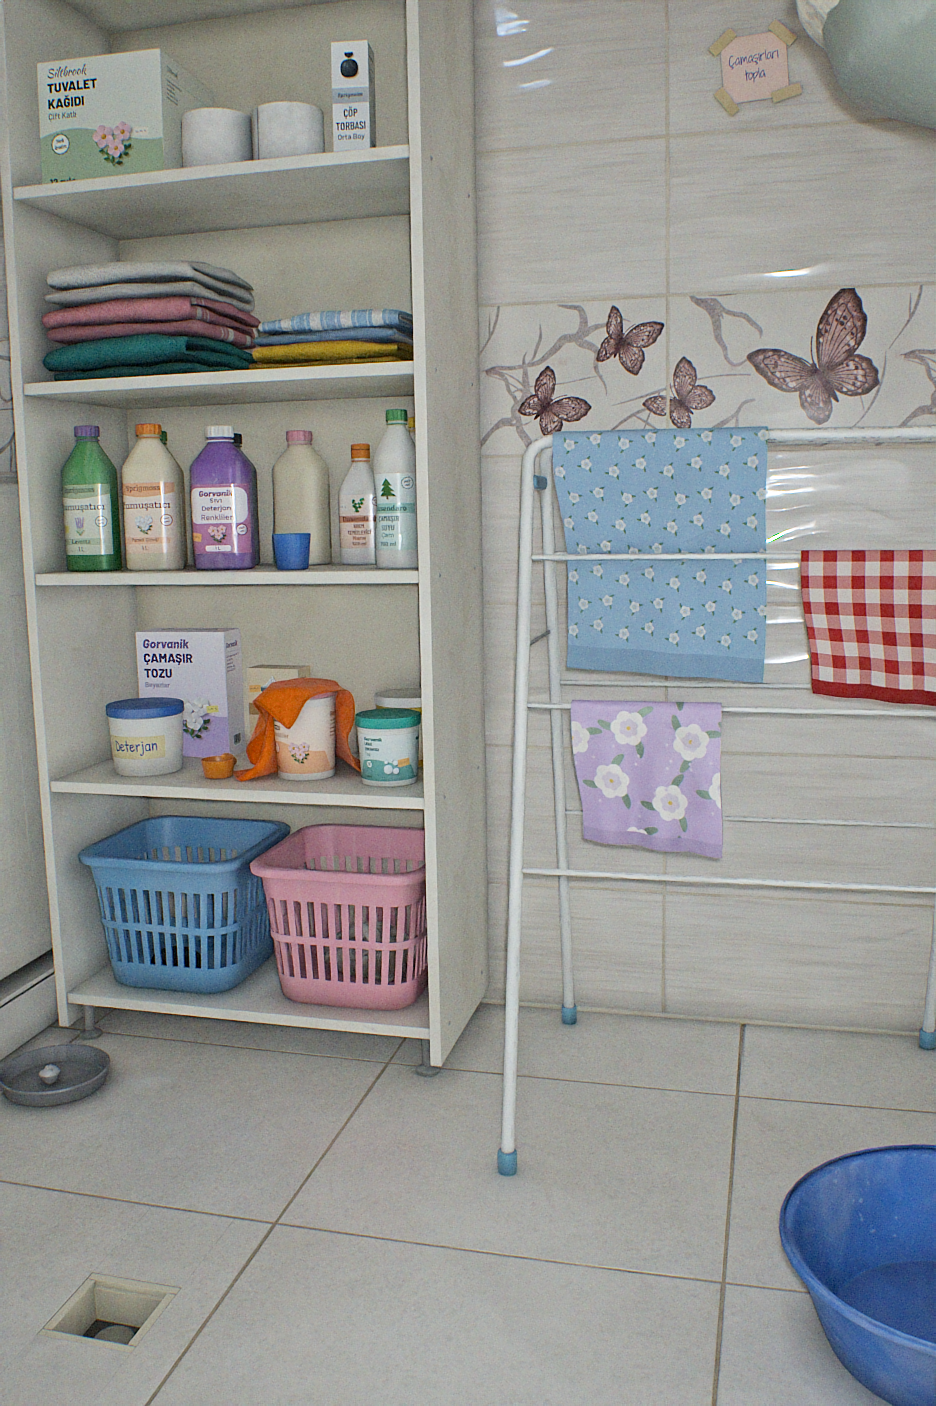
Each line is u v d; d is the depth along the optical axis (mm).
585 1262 1408
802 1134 1690
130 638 2204
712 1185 1566
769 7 1814
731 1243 1438
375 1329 1294
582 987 2136
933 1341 1239
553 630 1828
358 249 2021
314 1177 1605
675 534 1616
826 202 1839
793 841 2004
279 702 1900
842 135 1818
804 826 1996
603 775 1617
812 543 1924
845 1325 1153
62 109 1828
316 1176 1607
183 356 1842
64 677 1997
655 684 1829
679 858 2057
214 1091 1853
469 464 1955
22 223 1845
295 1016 1916
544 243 1954
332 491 2098
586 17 1882
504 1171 1601
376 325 1759
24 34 1826
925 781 1937
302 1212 1522
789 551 1711
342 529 1998
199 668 2111
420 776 1951
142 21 2016
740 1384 1196
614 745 1615
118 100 1808
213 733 2124
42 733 1946
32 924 2092
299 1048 2002
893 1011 2007
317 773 1935
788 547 1934
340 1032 2063
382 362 1768
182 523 2089
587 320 1956
